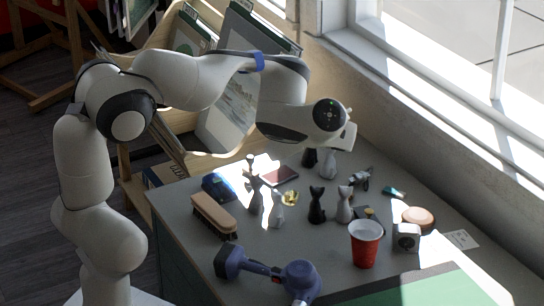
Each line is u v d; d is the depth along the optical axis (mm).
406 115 2477
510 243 2218
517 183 2090
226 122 3037
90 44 5065
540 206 2037
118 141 1668
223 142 3054
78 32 4487
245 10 2936
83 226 1855
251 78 2894
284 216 2388
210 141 3134
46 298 3325
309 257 2237
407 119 2477
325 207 2394
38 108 4477
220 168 2618
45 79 4791
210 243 2340
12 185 3988
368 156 2558
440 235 2232
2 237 3678
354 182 2447
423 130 2419
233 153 2764
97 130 1737
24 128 4391
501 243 2252
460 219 2272
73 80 4609
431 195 2369
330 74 2844
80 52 4541
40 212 3785
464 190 2339
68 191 1791
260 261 2252
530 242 2146
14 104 4610
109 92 1674
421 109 2403
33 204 3841
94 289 1914
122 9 3668
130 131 1651
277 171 2543
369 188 2434
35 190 3928
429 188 2489
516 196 2129
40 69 4898
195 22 3235
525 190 2070
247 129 2913
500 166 2146
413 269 2147
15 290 3389
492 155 2187
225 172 2597
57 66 4898
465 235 2218
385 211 2343
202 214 2392
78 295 2198
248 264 2173
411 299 2053
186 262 2402
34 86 4743
